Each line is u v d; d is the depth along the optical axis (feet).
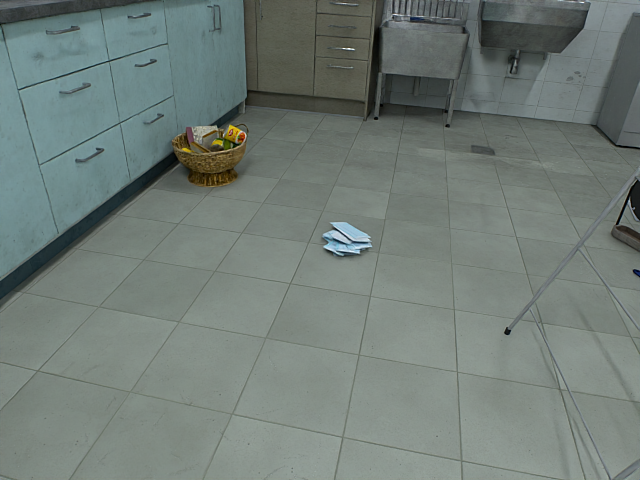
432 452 3.793
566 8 9.743
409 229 6.947
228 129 7.669
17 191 4.946
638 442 3.920
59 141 5.458
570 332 5.114
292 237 6.614
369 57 10.705
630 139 10.542
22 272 5.458
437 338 4.959
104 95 6.146
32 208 5.192
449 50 10.375
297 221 7.016
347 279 5.807
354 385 4.368
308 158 9.212
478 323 5.191
